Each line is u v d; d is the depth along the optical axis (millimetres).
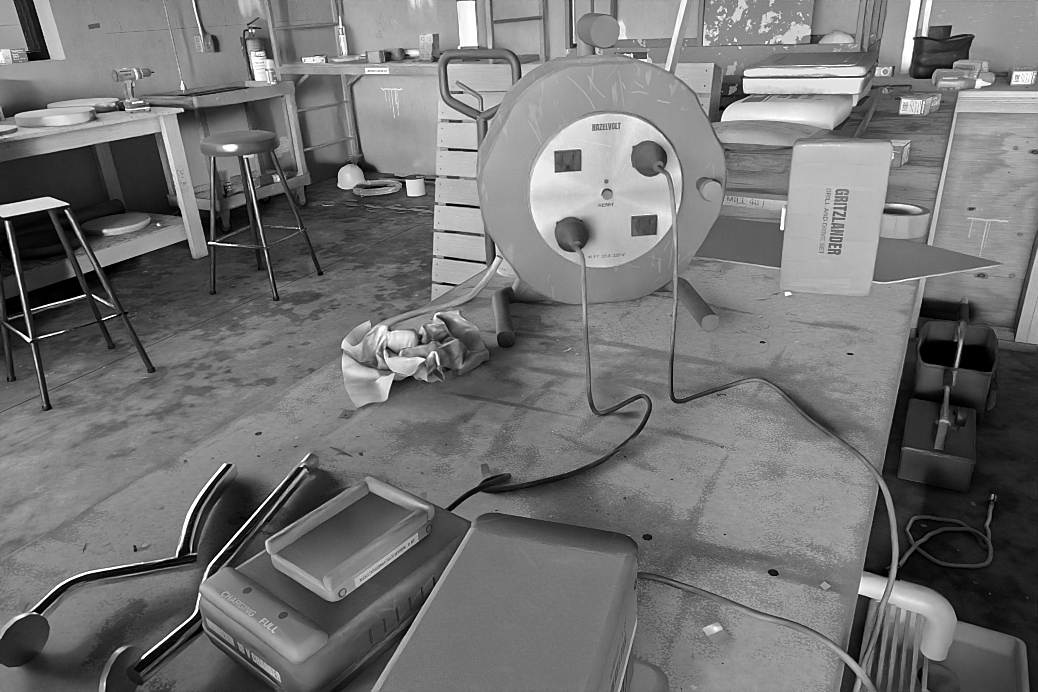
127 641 525
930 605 1523
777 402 779
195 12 5119
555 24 5397
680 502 635
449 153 2879
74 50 4488
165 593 566
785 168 1743
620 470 681
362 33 6165
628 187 879
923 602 1528
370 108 6412
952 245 3060
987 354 2685
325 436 759
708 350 897
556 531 375
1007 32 4286
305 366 3143
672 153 868
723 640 500
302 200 5569
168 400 2925
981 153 2895
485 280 974
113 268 4469
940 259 1136
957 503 2142
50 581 584
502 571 351
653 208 892
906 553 1944
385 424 775
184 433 2692
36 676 501
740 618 517
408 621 503
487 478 672
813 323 953
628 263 930
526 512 632
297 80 6011
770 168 1750
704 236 924
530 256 916
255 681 488
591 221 892
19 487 2433
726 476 666
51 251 3937
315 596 492
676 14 4997
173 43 4923
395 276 4117
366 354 896
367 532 527
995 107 2703
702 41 4232
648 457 698
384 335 879
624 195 883
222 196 4918
